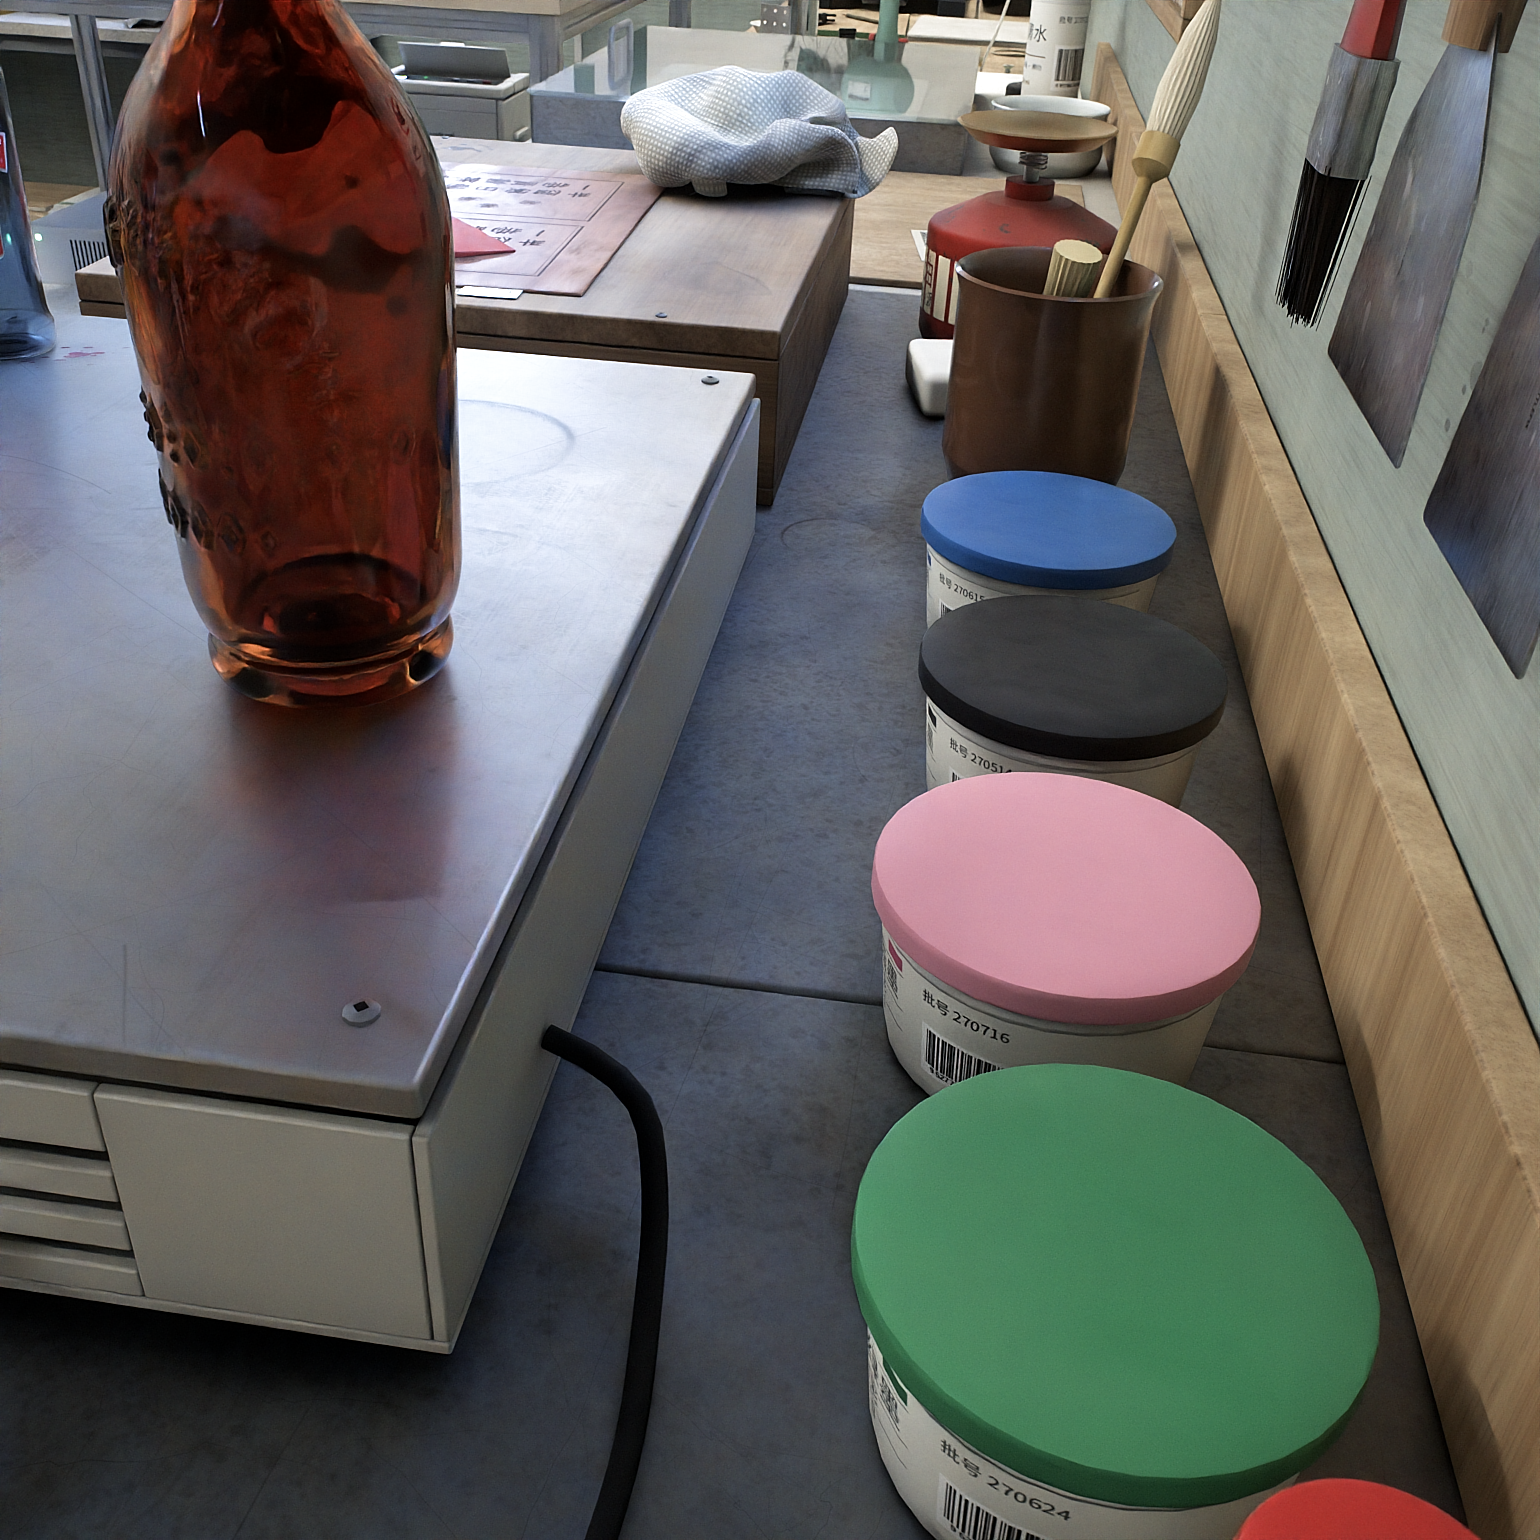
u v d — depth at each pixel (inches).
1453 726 17.16
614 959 18.50
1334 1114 16.79
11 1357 13.48
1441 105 15.10
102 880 13.57
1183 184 44.55
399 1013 12.26
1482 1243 13.02
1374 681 19.56
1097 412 29.25
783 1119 16.36
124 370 25.29
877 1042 17.45
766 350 29.12
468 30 92.57
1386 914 16.54
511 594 18.81
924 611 27.00
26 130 174.31
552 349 29.69
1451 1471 13.16
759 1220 15.17
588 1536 12.09
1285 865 20.82
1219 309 34.58
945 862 16.49
